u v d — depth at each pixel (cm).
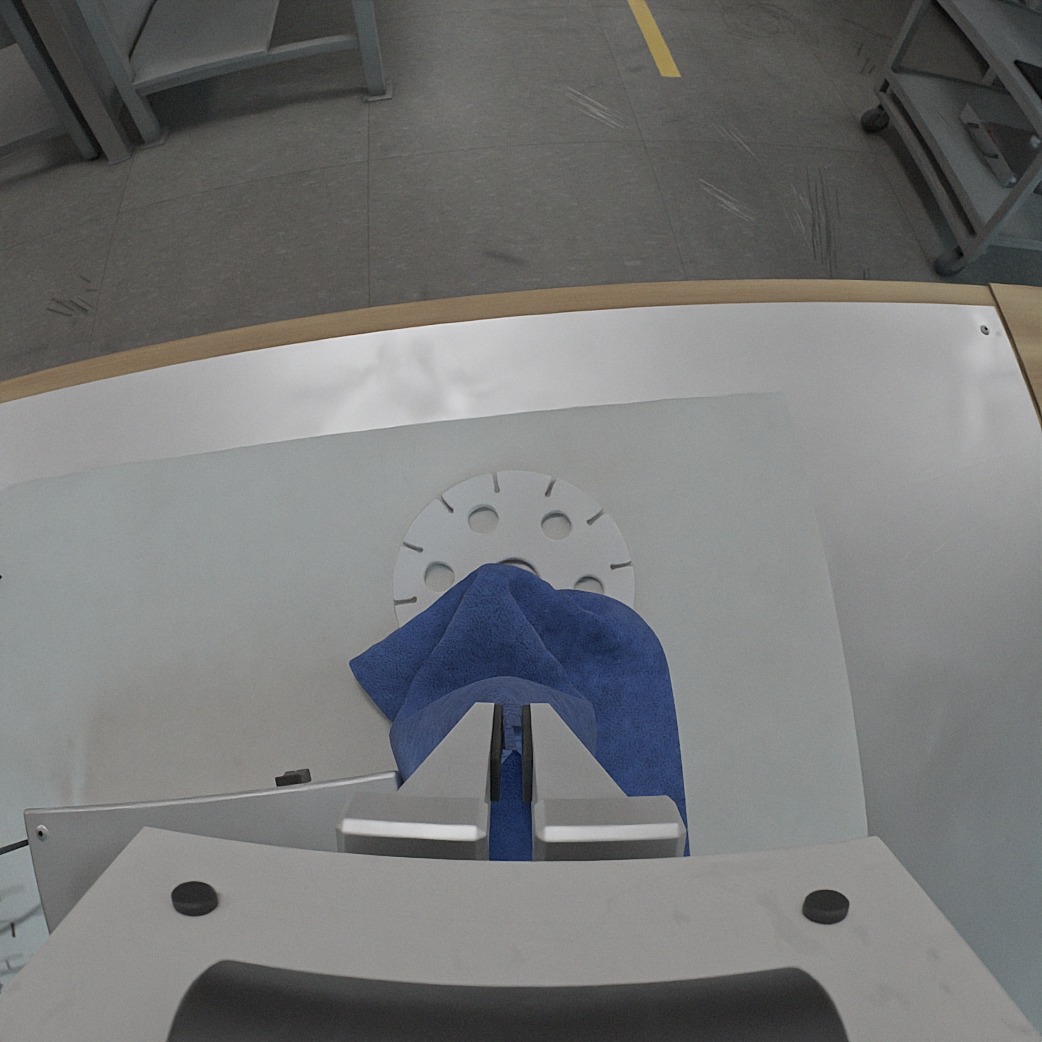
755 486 36.7
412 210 138.7
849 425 38.0
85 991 5.5
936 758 32.6
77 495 35.9
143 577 34.7
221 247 136.1
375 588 34.8
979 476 37.3
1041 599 35.1
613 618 32.0
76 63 113.0
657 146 145.8
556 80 152.3
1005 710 33.3
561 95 150.5
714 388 38.4
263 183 141.5
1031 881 30.2
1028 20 105.1
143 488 36.1
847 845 9.1
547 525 35.9
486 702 20.0
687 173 143.5
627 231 137.8
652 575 35.2
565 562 35.0
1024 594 35.2
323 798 26.4
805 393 38.5
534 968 6.9
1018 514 36.7
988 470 37.4
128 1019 5.3
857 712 33.4
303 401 37.8
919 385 38.9
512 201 139.6
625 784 32.0
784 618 34.7
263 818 26.1
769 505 36.4
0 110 156.8
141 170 144.1
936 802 31.9
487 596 31.6
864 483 37.0
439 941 7.4
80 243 137.7
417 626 32.5
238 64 131.4
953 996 5.6
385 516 35.9
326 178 141.6
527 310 39.8
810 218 141.0
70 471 36.4
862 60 162.5
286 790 26.5
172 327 130.3
